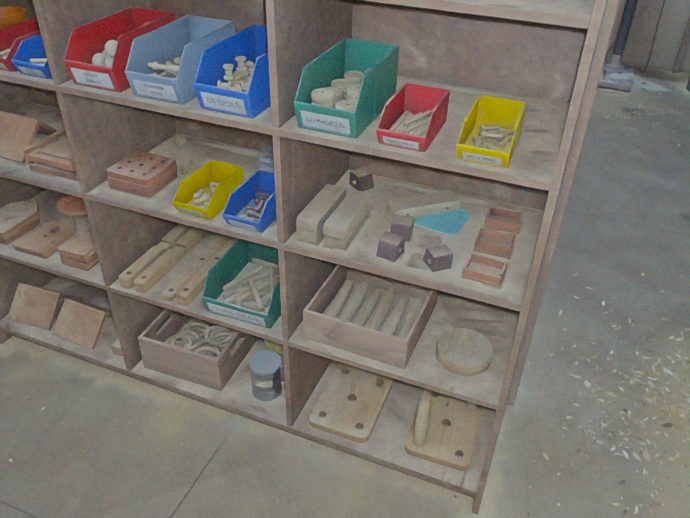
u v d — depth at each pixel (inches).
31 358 92.48
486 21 60.30
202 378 82.87
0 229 82.93
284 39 52.19
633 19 195.74
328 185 66.91
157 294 76.00
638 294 107.67
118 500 74.27
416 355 68.60
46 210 90.64
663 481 77.94
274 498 74.91
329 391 82.08
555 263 114.39
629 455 80.97
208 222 65.24
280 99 54.12
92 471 77.34
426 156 51.54
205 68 57.39
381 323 70.94
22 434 81.57
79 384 88.63
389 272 59.18
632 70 192.19
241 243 78.11
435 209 66.85
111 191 69.87
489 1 44.07
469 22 60.94
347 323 66.67
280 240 62.25
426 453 74.62
